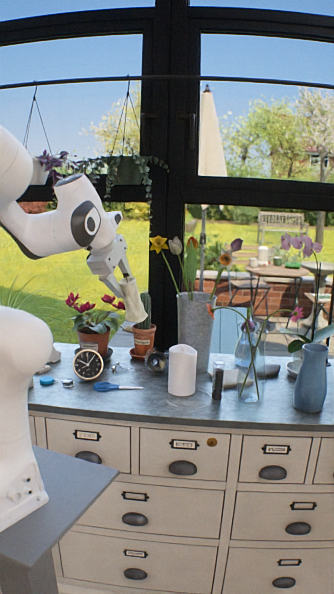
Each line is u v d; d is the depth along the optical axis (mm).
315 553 1259
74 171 1351
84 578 1390
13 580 898
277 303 5392
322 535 1239
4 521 767
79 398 1252
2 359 724
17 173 762
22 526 771
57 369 1447
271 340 4570
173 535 1299
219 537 1303
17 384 770
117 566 1356
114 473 963
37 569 904
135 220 21085
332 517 1220
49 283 7419
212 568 1313
